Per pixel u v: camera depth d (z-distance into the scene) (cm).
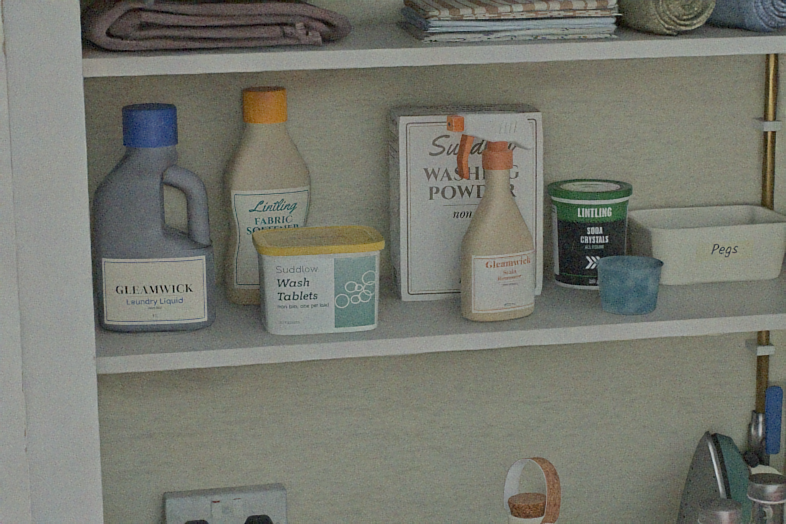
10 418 149.4
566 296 212.9
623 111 227.0
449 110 211.6
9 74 147.0
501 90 223.3
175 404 222.7
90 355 152.8
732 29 205.5
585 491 236.0
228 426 224.6
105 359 189.2
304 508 228.7
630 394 234.6
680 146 229.4
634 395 234.7
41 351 151.9
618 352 233.1
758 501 191.7
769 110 227.0
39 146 148.6
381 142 221.6
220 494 222.9
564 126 225.8
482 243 199.4
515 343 198.0
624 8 204.1
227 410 224.2
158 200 195.6
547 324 200.1
